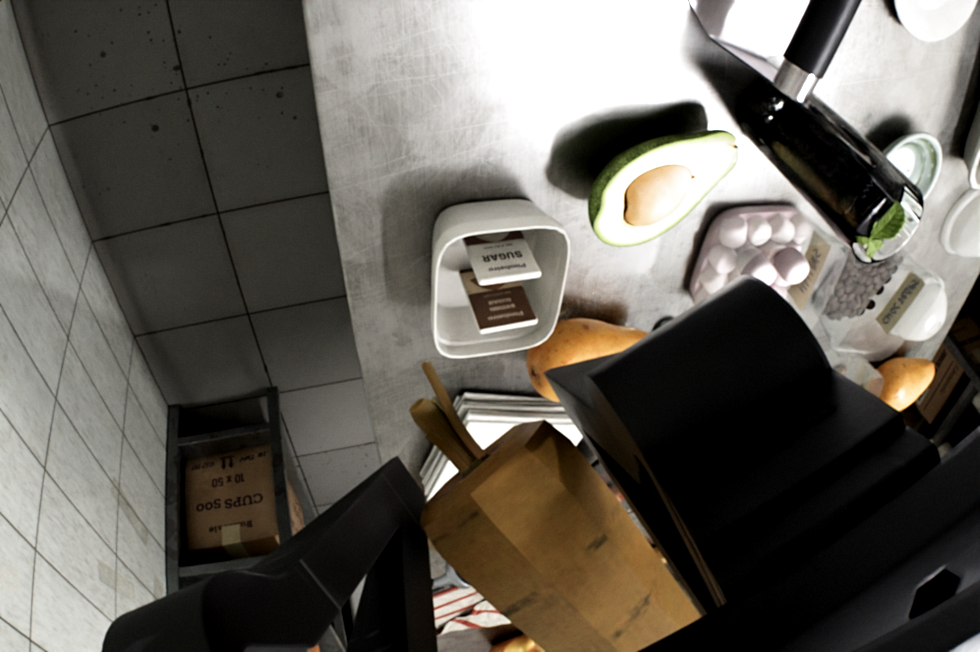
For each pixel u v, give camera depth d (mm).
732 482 52
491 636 1083
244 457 1738
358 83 385
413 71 388
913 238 610
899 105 480
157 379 1706
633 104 437
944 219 602
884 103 476
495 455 117
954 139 522
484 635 1071
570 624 114
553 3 374
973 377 1807
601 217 447
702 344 61
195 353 1676
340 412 1964
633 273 551
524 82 409
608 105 434
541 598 113
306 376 1829
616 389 63
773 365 58
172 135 1257
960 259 662
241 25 1139
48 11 994
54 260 1145
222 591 73
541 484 114
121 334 1493
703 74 430
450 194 458
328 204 1471
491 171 452
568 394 104
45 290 1088
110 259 1416
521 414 609
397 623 107
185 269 1492
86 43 1066
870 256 381
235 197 1399
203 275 1517
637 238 472
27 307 1002
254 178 1379
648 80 426
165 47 1125
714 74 431
